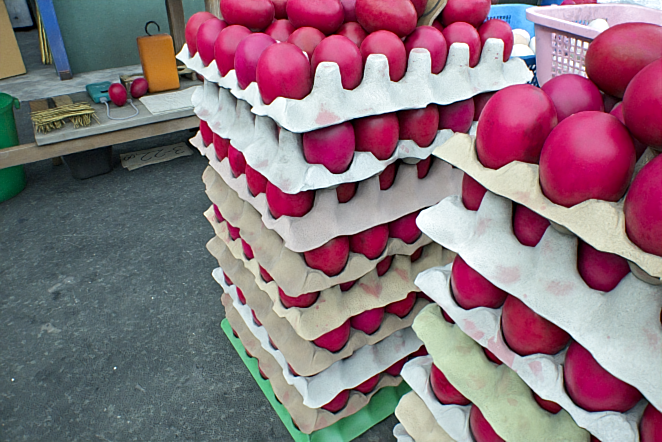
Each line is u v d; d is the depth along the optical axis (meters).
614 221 0.203
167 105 1.148
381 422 0.616
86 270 0.889
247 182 0.444
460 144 0.277
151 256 0.930
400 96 0.384
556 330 0.260
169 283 0.859
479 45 0.428
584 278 0.250
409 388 0.643
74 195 1.145
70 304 0.807
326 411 0.538
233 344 0.709
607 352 0.220
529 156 0.247
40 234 0.995
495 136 0.249
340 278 0.432
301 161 0.377
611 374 0.227
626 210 0.198
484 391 0.325
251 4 0.411
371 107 0.366
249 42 0.367
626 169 0.206
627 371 0.213
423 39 0.397
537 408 0.301
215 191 0.578
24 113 1.681
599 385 0.232
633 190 0.193
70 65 2.137
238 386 0.664
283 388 0.582
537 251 0.259
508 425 0.306
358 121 0.384
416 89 0.390
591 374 0.234
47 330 0.752
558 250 0.245
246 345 0.644
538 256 0.256
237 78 0.385
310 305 0.465
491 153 0.255
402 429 0.477
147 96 1.219
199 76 1.368
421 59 0.382
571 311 0.244
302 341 0.494
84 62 2.164
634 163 0.210
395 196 0.447
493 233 0.285
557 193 0.223
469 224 0.303
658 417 0.211
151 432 0.599
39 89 1.945
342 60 0.354
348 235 0.445
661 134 0.188
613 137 0.202
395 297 0.495
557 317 0.244
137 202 1.116
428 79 0.389
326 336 0.471
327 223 0.406
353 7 0.419
